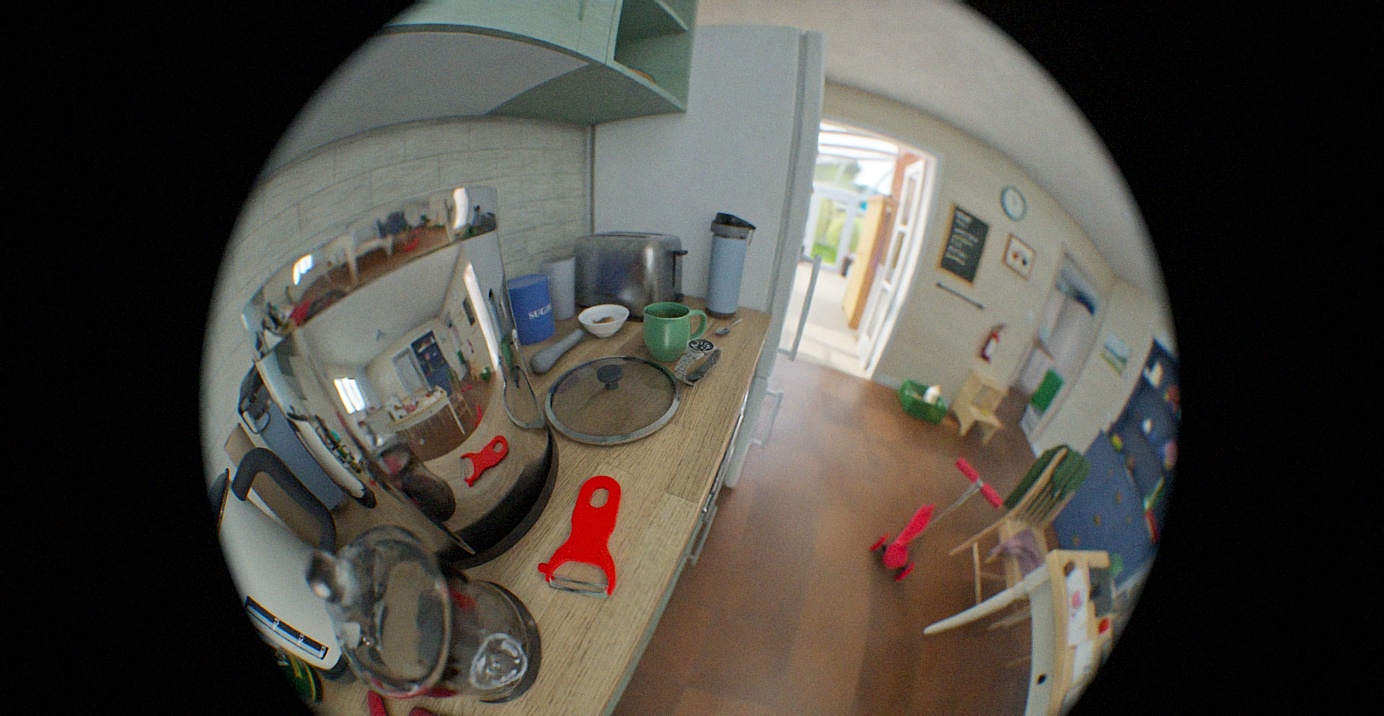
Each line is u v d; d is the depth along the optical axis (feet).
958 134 2.275
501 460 0.658
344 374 0.234
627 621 0.633
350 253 0.166
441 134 0.702
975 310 4.764
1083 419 2.762
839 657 2.300
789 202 1.823
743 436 3.525
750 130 1.503
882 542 3.266
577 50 0.476
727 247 1.814
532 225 1.854
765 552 3.589
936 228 4.206
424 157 0.712
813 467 4.830
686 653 2.478
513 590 0.638
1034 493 1.886
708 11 1.228
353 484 0.311
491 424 0.604
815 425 5.708
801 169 1.593
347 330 0.216
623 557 0.790
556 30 0.309
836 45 1.491
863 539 3.679
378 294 0.250
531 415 0.820
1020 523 2.010
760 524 3.943
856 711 1.607
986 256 3.817
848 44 1.335
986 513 3.712
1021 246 2.931
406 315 0.317
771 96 1.238
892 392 6.986
